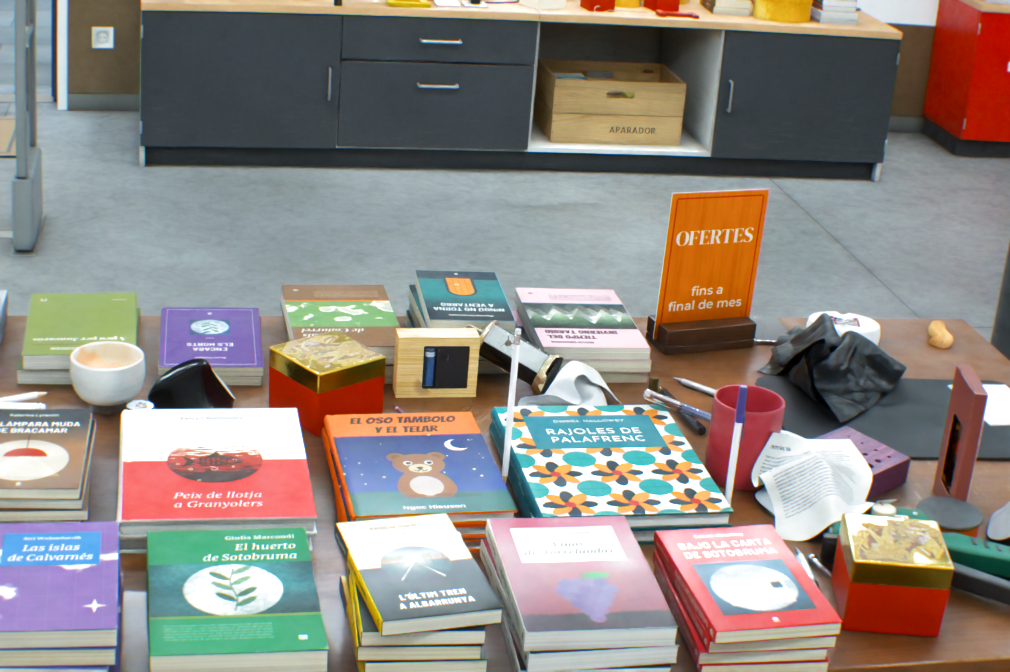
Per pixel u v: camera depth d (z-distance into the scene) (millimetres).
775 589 1574
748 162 6321
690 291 2257
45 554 1499
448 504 1712
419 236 5375
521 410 1958
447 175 6033
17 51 4727
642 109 6202
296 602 1504
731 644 1514
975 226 5969
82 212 5365
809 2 6153
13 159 5864
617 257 5328
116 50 6471
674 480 1816
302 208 5558
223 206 5520
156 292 4749
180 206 5490
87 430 1768
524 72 5973
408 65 5888
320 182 5845
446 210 5649
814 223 5836
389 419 1891
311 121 5903
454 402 2057
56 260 4934
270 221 5409
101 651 1399
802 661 1537
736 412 1796
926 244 5717
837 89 6208
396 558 1530
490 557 1626
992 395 2188
